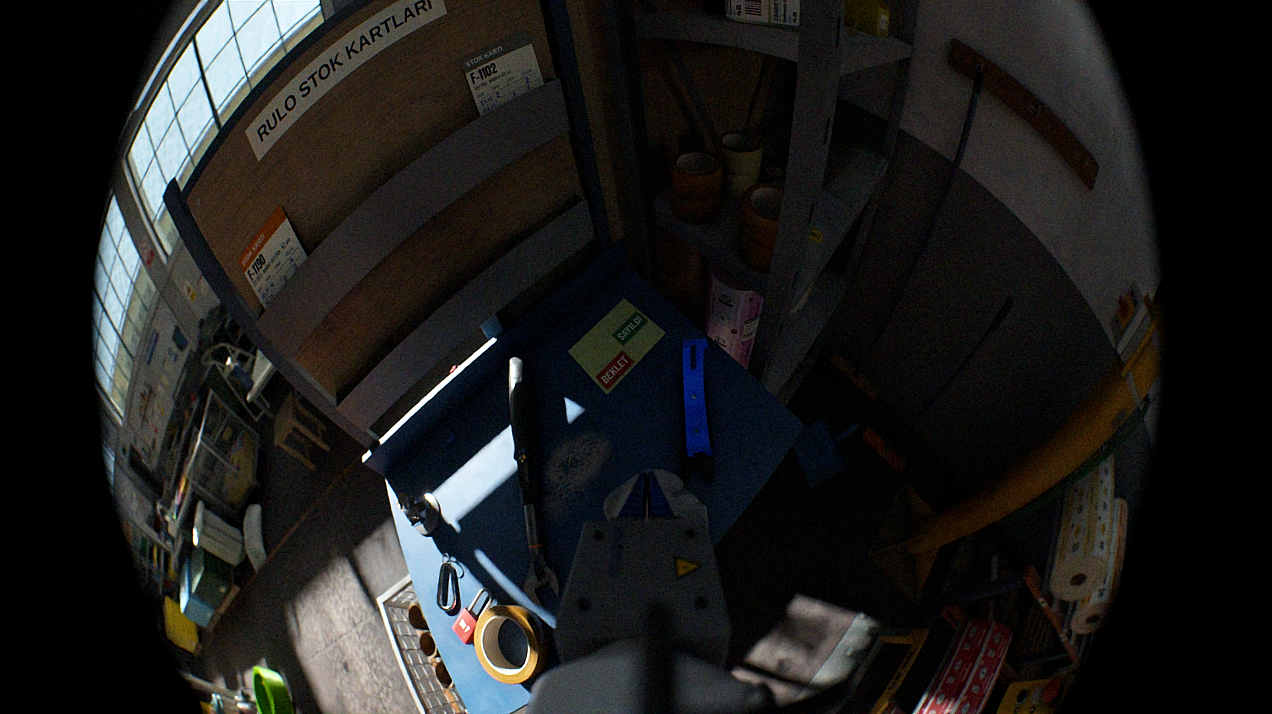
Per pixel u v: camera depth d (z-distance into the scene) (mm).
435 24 258
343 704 621
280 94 153
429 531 451
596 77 517
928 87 518
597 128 581
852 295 1202
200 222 108
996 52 243
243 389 2078
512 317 676
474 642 312
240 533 1028
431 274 437
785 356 979
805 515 1198
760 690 59
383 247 334
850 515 1136
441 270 446
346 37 186
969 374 766
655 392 561
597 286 706
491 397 602
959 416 857
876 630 730
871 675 675
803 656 846
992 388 666
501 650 340
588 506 465
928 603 720
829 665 778
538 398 587
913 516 993
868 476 1208
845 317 1291
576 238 561
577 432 539
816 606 957
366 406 405
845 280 1112
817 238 559
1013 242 449
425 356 456
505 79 357
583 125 501
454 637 347
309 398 350
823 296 1086
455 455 538
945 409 925
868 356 1156
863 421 1366
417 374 459
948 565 797
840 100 818
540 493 485
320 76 186
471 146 358
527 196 491
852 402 1437
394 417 1811
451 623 361
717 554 1191
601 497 471
